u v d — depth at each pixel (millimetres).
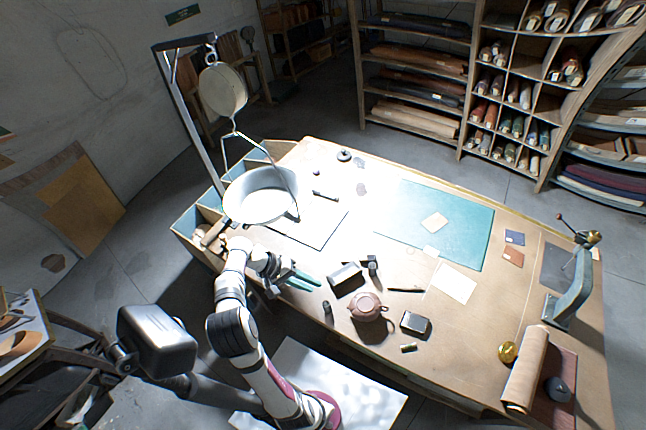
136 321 269
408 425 1354
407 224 1171
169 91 791
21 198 1866
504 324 850
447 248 1076
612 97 1719
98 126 2232
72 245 2326
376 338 910
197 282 2147
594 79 1356
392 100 2953
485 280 968
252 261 671
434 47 2388
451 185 1271
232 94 622
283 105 3647
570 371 693
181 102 839
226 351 383
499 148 2294
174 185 2949
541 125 2046
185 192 2839
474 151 2423
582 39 1602
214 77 608
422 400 1435
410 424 1355
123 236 2596
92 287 2234
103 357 1773
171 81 758
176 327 303
